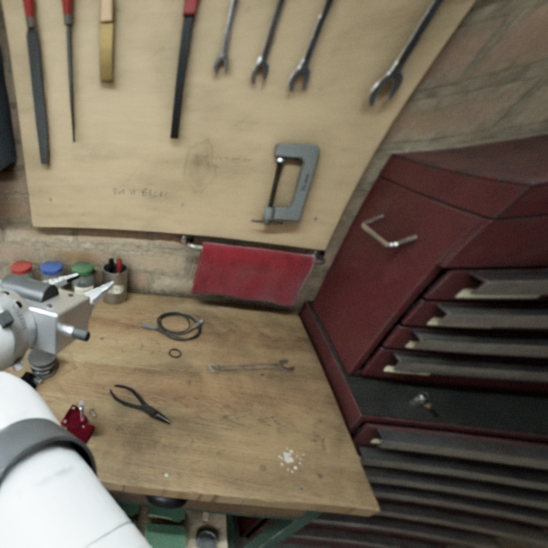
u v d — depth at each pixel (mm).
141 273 997
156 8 539
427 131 616
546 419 602
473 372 579
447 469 630
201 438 670
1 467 159
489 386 634
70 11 547
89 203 835
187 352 849
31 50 596
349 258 720
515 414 611
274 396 736
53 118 696
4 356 277
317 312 863
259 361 818
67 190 819
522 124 604
